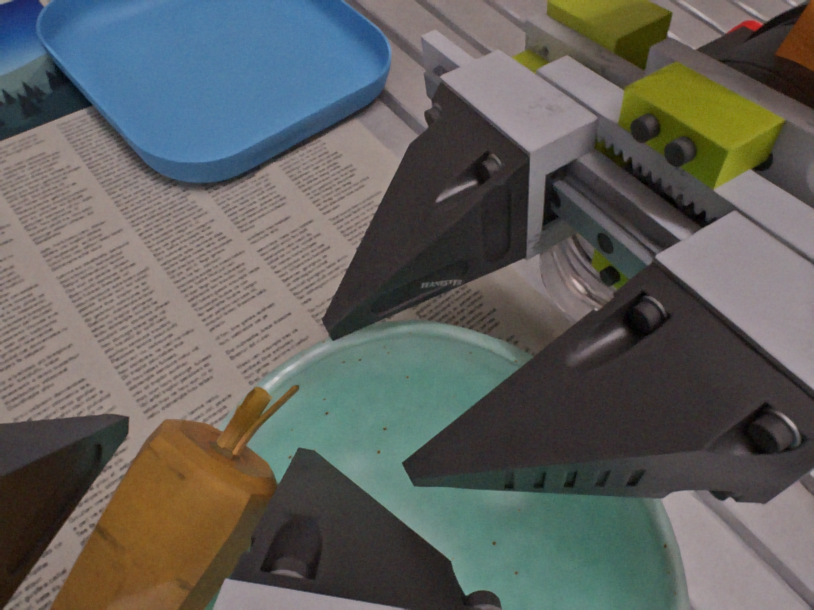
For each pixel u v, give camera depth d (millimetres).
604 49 148
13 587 95
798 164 108
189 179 294
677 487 106
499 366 205
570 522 203
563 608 193
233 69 354
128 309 264
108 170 305
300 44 374
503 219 142
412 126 360
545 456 101
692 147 110
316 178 318
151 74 344
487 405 110
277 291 278
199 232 291
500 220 142
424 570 82
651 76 120
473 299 288
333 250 294
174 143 318
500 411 109
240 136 326
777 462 93
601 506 194
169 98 335
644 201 127
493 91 145
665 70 121
